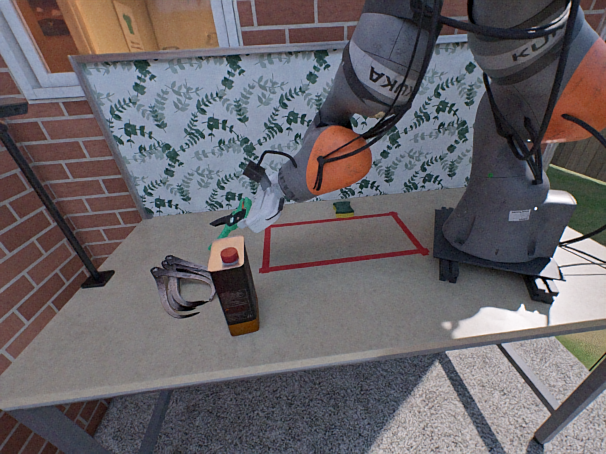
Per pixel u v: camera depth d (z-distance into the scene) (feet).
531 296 2.003
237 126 3.067
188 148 3.135
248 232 3.066
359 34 1.262
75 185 3.392
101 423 3.787
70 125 3.031
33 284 3.038
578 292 2.041
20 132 3.009
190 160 3.211
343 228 3.033
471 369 4.173
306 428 3.603
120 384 1.612
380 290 2.168
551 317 1.860
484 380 4.020
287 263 2.535
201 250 2.800
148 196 3.391
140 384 1.630
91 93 2.699
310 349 1.745
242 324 1.813
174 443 3.534
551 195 2.075
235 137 3.129
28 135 3.035
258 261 2.586
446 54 2.916
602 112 1.512
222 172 3.334
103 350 1.820
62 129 3.043
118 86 2.733
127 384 1.615
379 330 1.842
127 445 3.543
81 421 3.477
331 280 2.301
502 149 1.987
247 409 3.845
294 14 2.740
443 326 1.843
